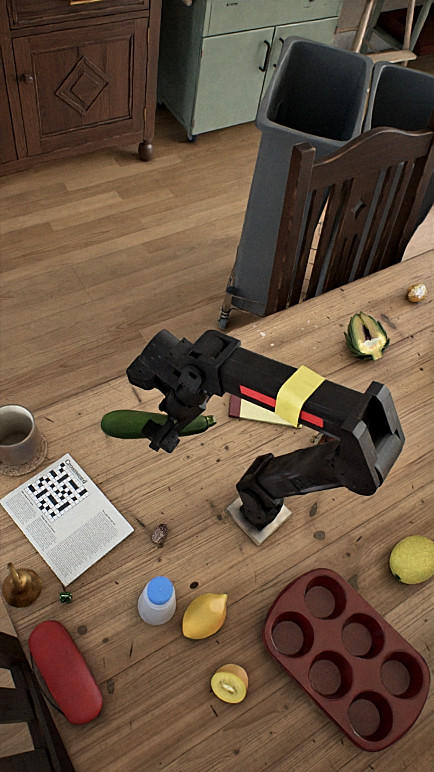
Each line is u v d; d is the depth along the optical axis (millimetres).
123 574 976
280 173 1644
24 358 2063
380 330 1284
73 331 2154
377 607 1004
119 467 1077
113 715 864
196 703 888
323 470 782
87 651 906
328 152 1557
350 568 1035
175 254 2434
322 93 1904
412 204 1414
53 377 2038
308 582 979
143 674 900
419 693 907
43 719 1007
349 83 1850
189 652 926
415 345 1336
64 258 2337
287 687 917
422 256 1501
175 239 2480
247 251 1924
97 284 2289
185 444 1120
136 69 2319
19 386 2000
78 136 2421
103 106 2383
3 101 2132
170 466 1091
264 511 973
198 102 2582
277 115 1954
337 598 994
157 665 909
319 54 1809
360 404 688
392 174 1308
